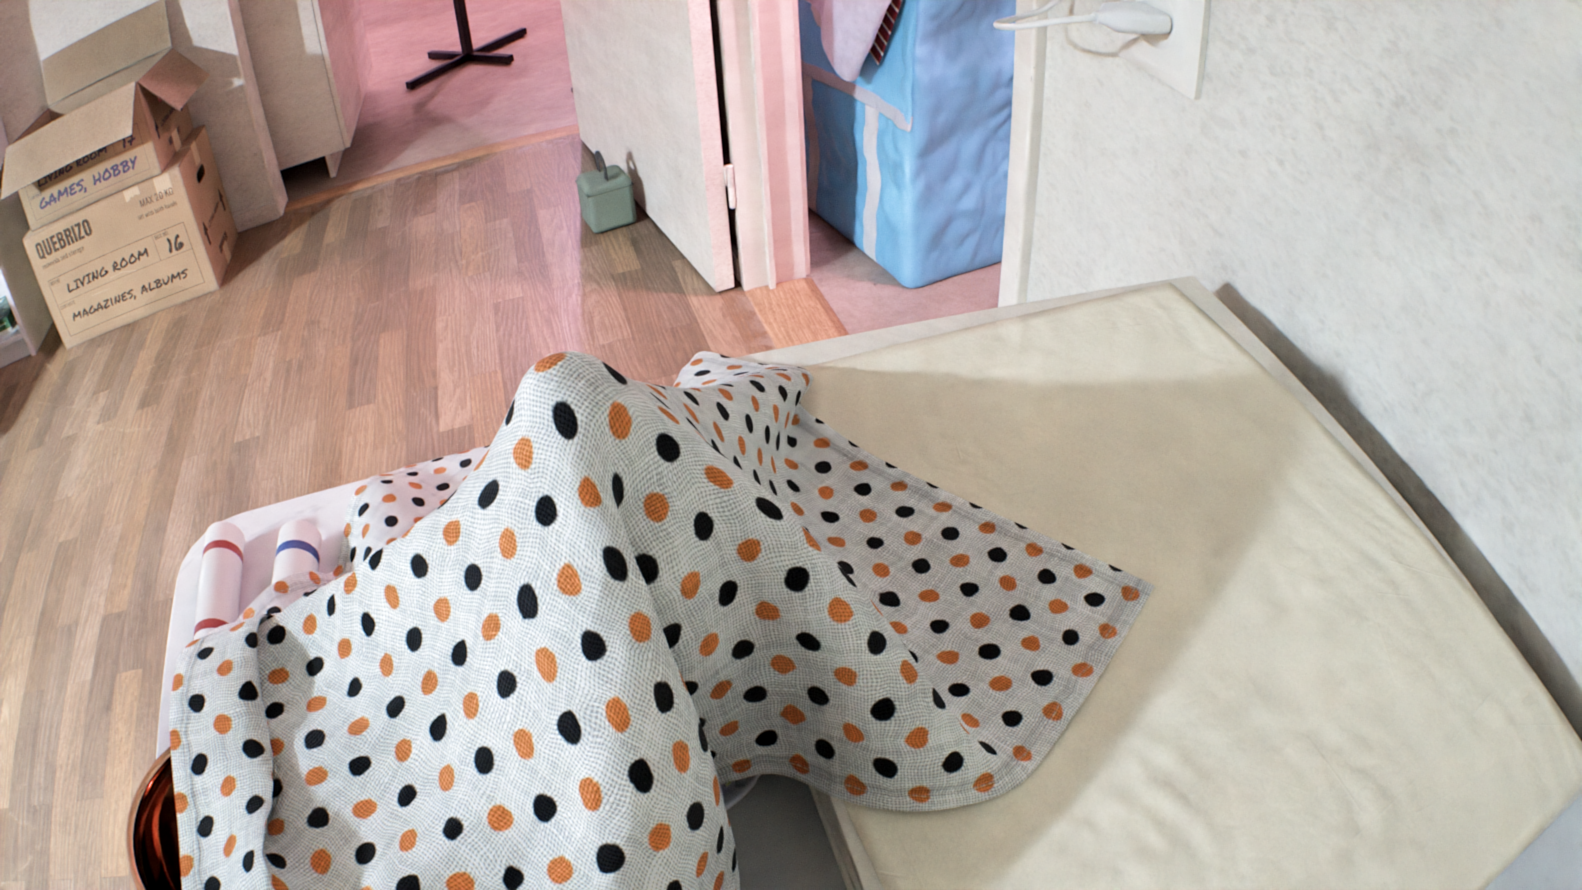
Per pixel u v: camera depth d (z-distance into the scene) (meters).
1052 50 0.653
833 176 2.032
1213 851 0.271
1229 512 0.381
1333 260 0.441
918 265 1.887
